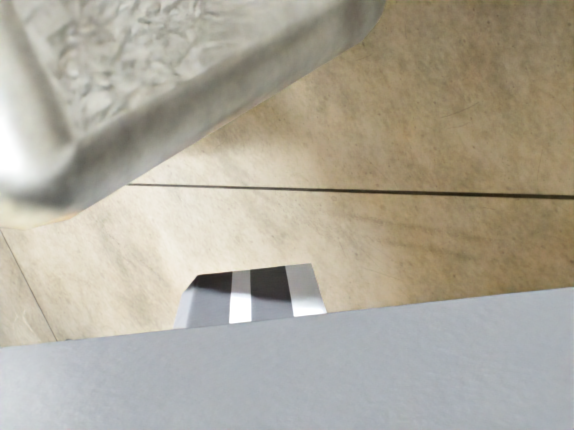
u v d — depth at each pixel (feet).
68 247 7.858
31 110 0.208
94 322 8.235
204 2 0.233
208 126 0.241
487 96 4.155
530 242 4.392
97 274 7.728
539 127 4.046
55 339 9.055
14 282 9.067
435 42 4.208
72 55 0.212
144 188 6.551
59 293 8.452
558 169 4.084
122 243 7.167
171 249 6.704
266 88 0.251
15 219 0.220
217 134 5.662
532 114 4.039
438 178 4.596
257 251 5.973
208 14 0.233
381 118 4.663
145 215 6.723
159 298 7.188
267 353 0.169
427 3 4.134
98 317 8.126
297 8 0.250
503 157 4.259
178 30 0.228
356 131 4.829
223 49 0.236
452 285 4.895
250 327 0.180
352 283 5.464
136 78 0.222
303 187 5.345
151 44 0.224
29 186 0.213
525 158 4.177
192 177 6.072
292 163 5.308
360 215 5.125
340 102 4.807
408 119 4.543
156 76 0.225
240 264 6.182
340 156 5.005
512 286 4.607
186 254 6.594
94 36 0.215
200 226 6.292
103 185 0.223
